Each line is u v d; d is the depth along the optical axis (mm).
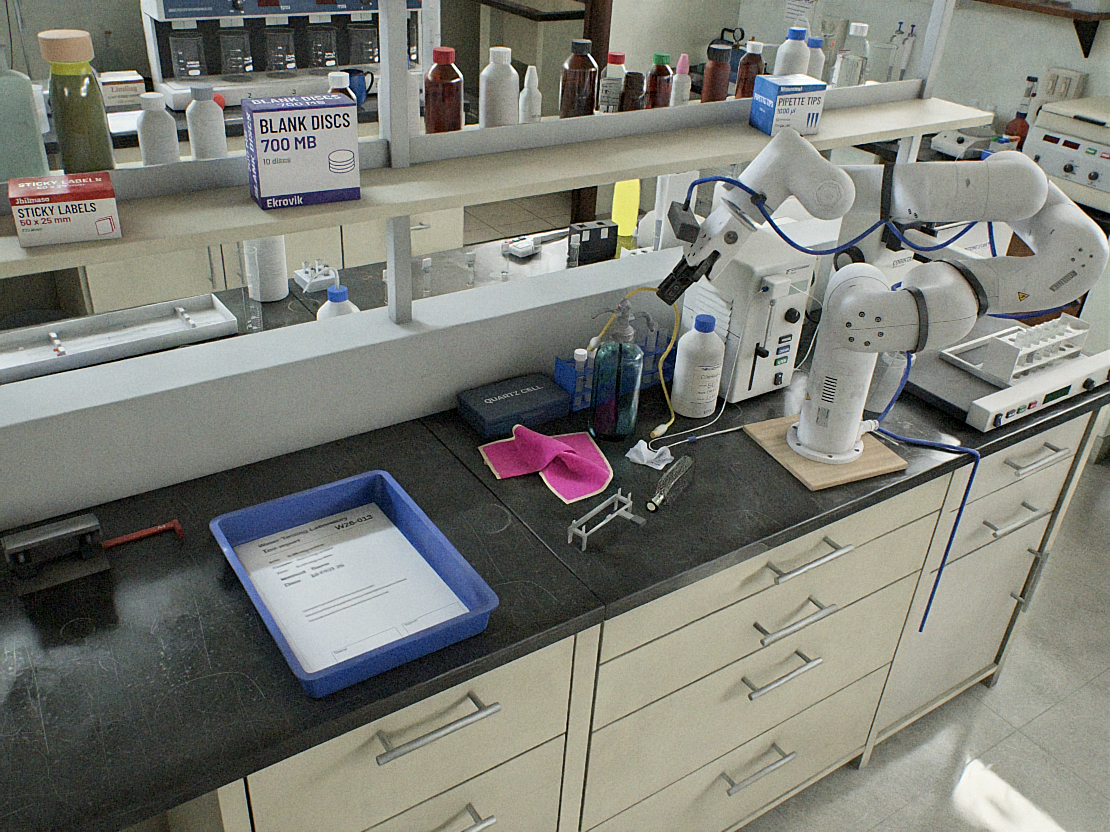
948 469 1662
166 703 1111
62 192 1133
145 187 1303
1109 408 3224
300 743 1090
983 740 2249
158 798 1010
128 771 1030
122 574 1292
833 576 1673
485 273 2225
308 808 1194
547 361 1775
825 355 1537
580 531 1382
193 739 1070
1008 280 1420
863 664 1910
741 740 1766
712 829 1872
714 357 1663
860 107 2000
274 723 1095
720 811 1855
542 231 4924
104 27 3317
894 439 1699
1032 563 2200
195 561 1322
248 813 1140
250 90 3188
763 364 1747
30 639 1183
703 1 4652
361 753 1202
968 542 1945
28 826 969
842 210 1407
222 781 1050
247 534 1354
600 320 1802
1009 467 1891
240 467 1517
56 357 1721
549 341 1756
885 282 1472
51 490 1364
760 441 1649
